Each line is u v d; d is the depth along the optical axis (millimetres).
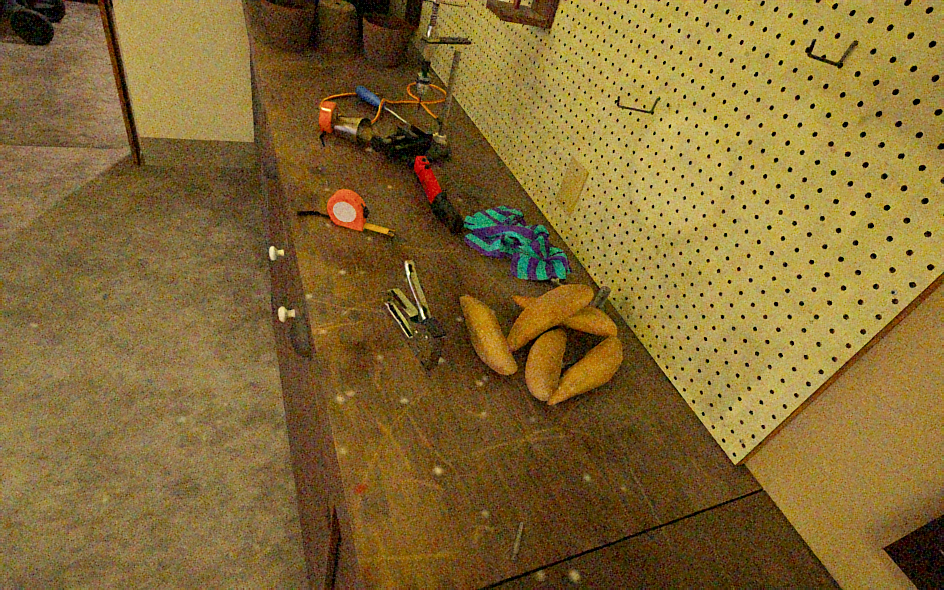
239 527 1403
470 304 867
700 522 709
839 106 620
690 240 839
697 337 842
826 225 644
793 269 687
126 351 1721
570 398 821
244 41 2295
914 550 576
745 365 765
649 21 883
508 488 677
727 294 783
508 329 907
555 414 789
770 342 725
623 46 944
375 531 596
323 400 730
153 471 1458
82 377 1615
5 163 2269
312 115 1334
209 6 2161
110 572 1259
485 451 711
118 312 1829
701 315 831
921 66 544
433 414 735
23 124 2510
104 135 2604
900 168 568
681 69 829
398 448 682
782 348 710
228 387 1713
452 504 642
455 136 1449
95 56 3203
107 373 1646
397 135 1280
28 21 3046
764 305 729
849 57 606
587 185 1072
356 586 604
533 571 613
